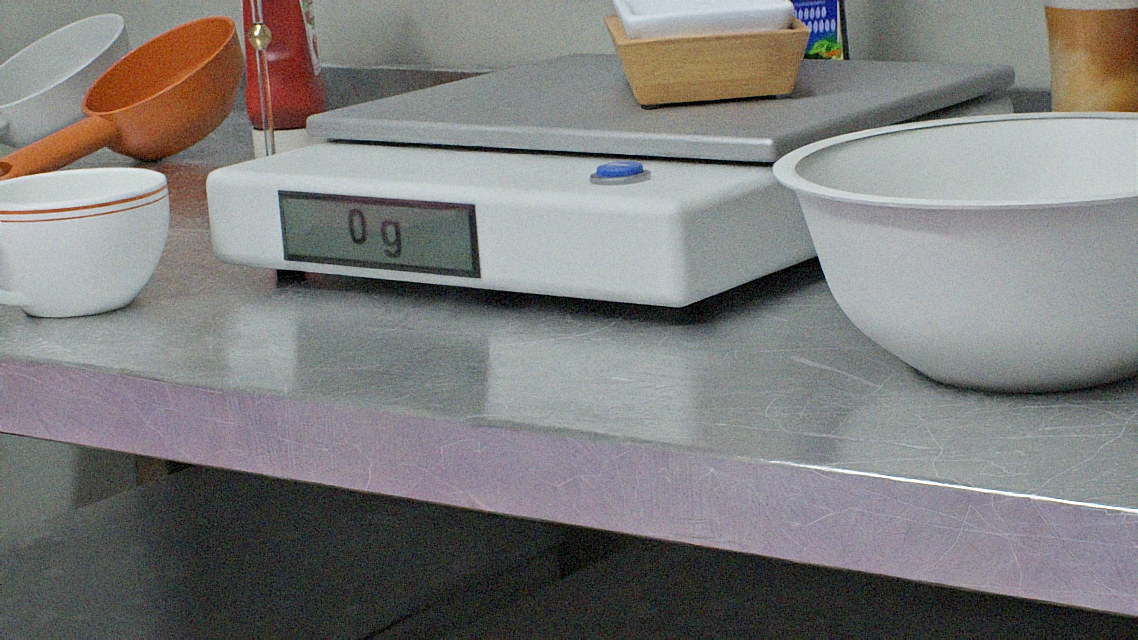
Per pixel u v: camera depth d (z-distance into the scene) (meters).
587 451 1.029
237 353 1.202
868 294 1.029
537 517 1.052
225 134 1.870
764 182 1.222
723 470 0.990
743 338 1.162
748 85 1.334
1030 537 0.915
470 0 1.822
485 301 1.273
